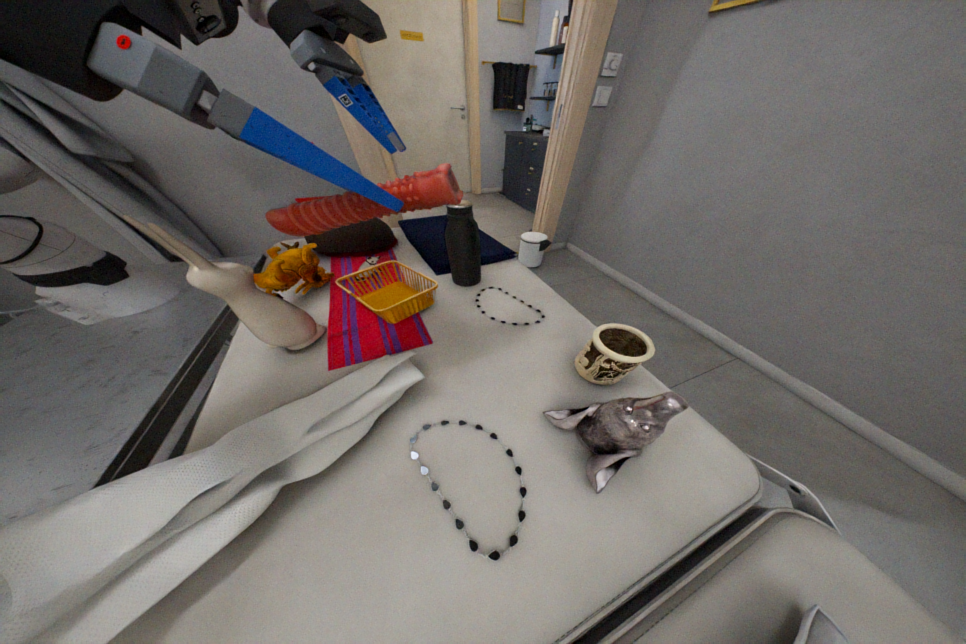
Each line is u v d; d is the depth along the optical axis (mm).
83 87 126
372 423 328
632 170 1279
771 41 750
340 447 297
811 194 788
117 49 113
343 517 268
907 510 717
